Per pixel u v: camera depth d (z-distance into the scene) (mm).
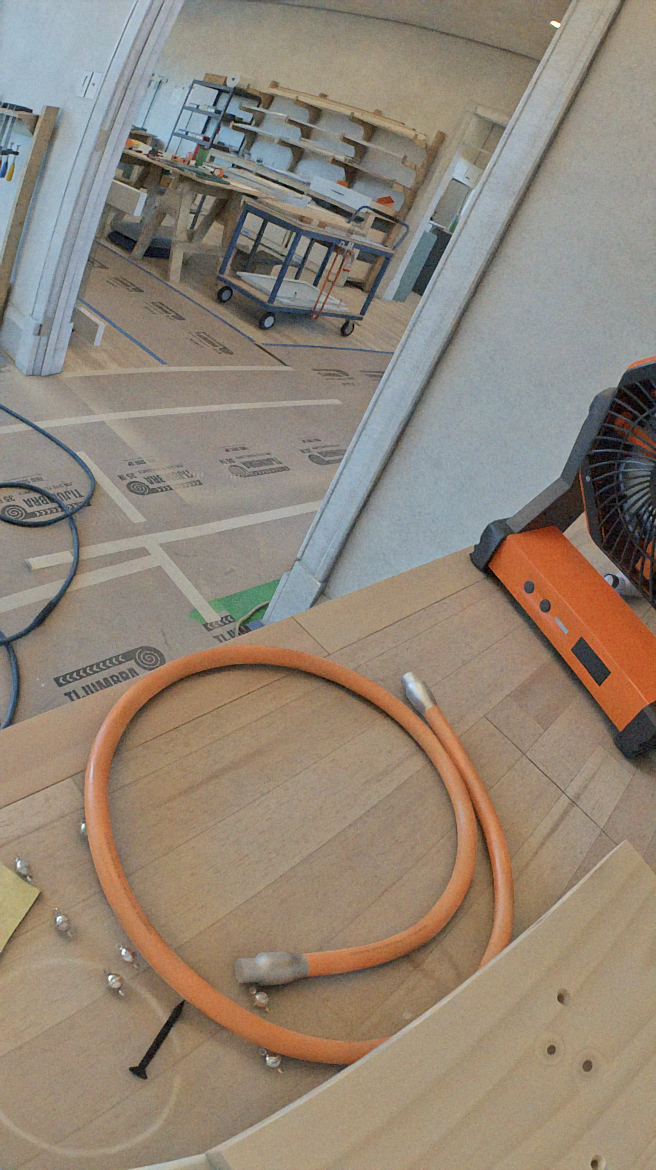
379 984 287
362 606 510
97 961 247
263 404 3103
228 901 294
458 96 5145
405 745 417
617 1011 249
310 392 3465
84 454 2219
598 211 1056
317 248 6158
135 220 5609
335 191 5742
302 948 289
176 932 272
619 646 522
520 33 3943
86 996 234
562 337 1197
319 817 351
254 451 2698
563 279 1154
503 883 346
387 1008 278
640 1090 218
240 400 3041
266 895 304
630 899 306
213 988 241
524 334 1247
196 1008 248
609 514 544
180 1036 236
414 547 1569
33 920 249
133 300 3651
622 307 1096
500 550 609
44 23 1953
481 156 9192
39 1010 221
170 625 1774
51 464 2103
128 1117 201
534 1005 241
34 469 2048
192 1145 201
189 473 2380
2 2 2130
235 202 4256
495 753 444
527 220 1157
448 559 621
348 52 5655
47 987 230
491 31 4239
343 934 302
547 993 247
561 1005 244
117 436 2390
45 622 1603
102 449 2286
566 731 494
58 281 2274
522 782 432
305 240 6215
